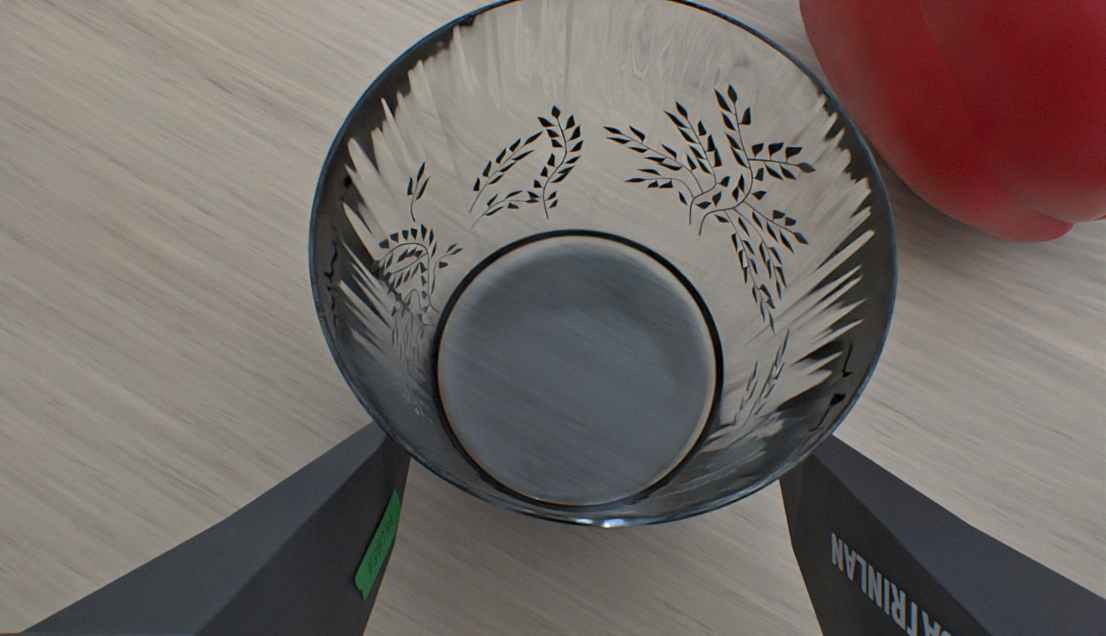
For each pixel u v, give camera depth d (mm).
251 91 174
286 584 86
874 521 90
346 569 102
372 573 109
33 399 152
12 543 143
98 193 165
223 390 154
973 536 86
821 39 154
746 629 144
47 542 144
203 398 153
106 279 160
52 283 159
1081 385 161
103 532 145
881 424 157
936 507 92
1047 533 152
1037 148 125
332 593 98
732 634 144
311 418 153
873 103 144
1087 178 125
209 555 83
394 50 179
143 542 144
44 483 147
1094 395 161
